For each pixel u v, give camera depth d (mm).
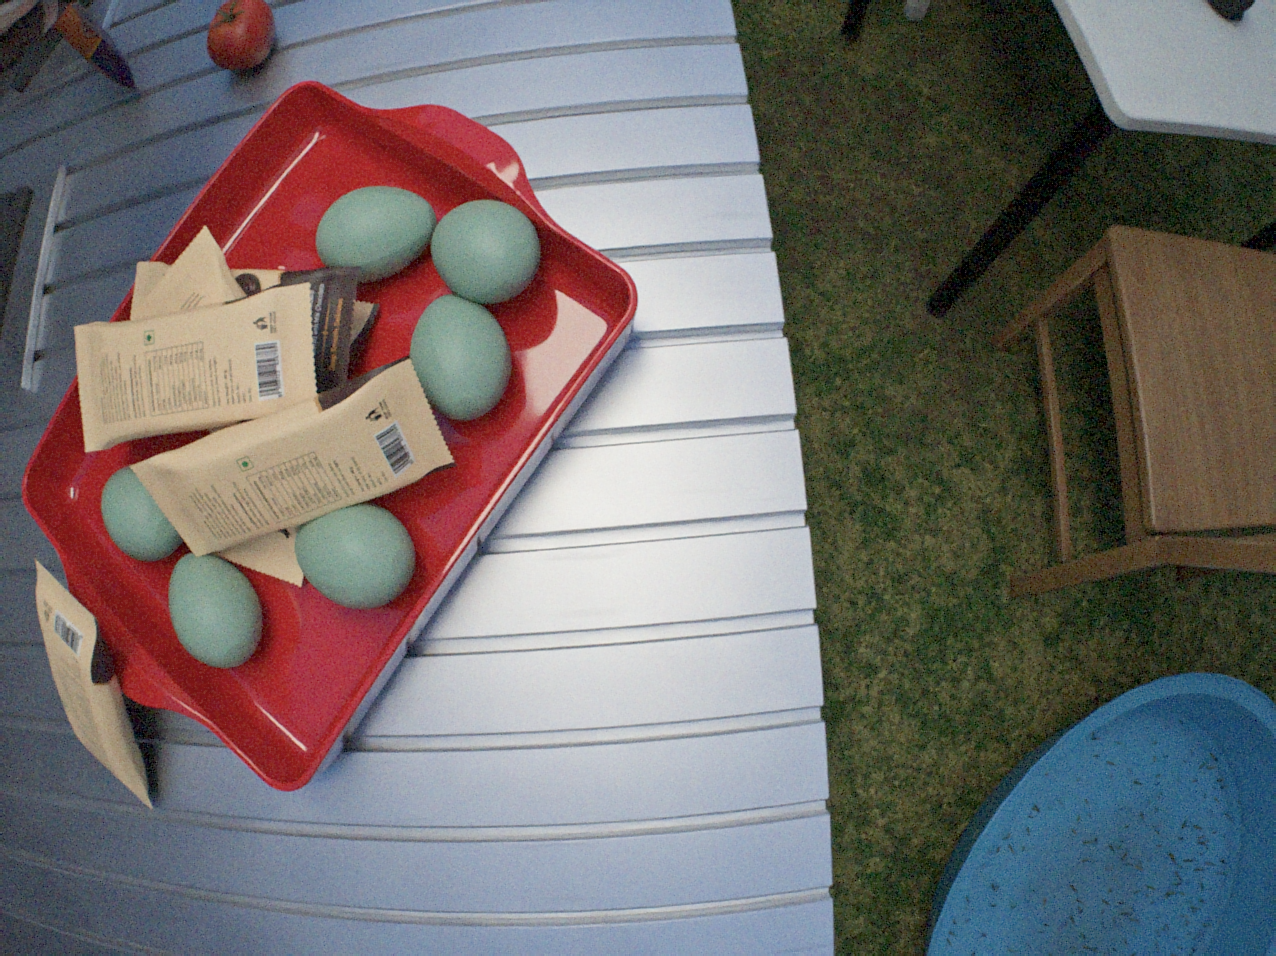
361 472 404
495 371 432
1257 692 1001
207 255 407
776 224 1332
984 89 1378
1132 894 1136
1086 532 1245
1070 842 1159
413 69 527
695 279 494
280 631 456
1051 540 1244
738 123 512
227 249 495
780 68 1384
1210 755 1171
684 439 480
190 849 442
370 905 438
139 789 421
